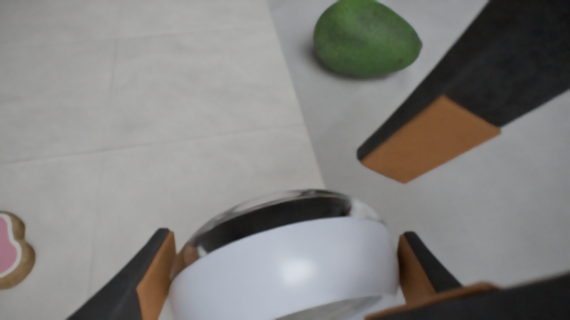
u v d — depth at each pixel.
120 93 0.341
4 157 0.294
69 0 0.428
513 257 0.258
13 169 0.287
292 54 0.384
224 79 0.357
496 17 0.056
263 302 0.072
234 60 0.374
